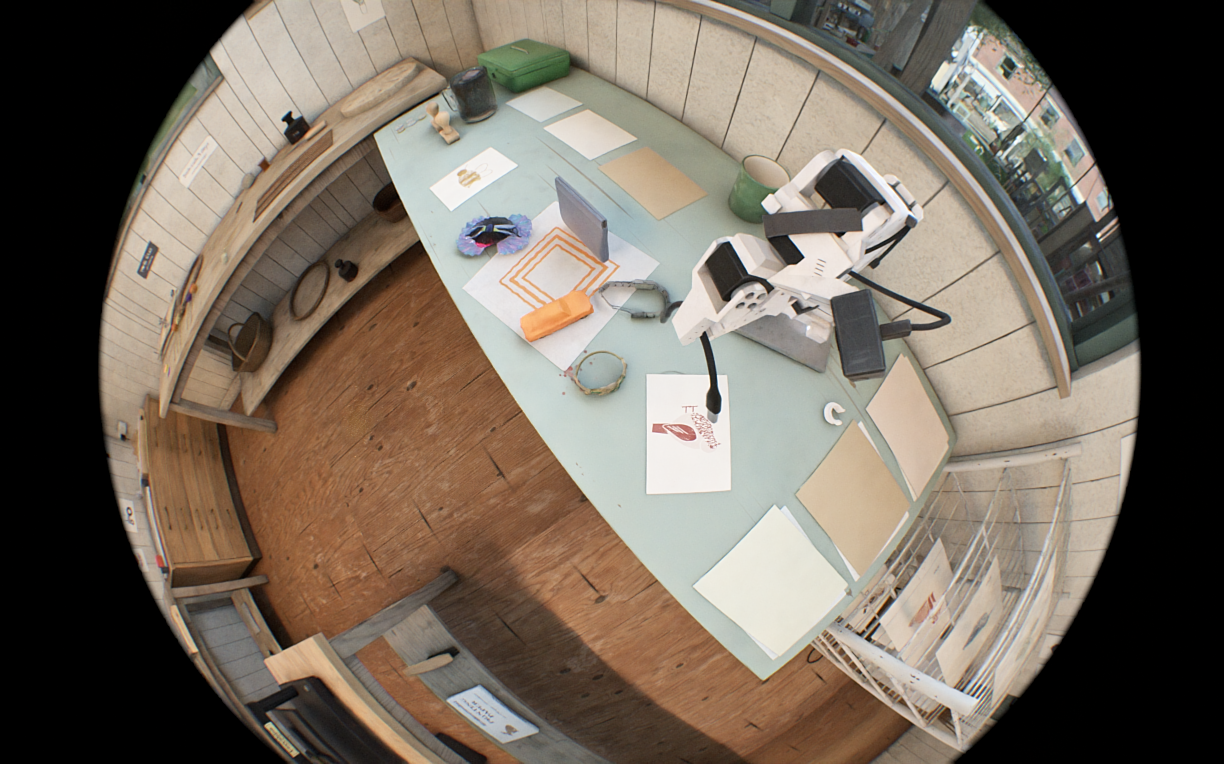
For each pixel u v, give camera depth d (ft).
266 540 2.957
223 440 3.191
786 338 1.362
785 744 2.273
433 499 3.493
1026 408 0.726
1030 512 0.689
